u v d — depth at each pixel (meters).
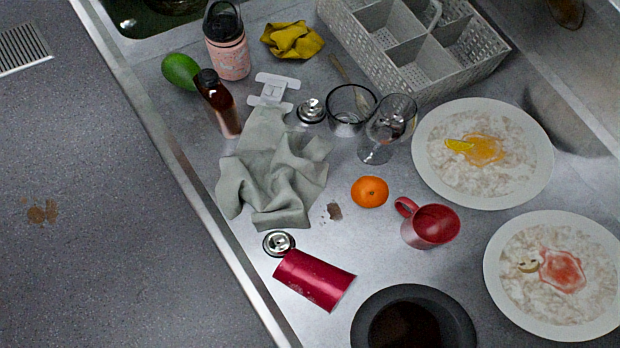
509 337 0.895
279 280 0.871
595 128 0.899
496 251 0.929
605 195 0.961
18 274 1.778
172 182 1.900
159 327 1.732
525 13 0.917
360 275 0.923
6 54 2.054
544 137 1.002
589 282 0.922
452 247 0.944
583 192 0.986
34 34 2.087
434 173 0.978
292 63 1.062
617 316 0.895
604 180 0.941
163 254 1.813
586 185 0.990
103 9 1.094
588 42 0.829
